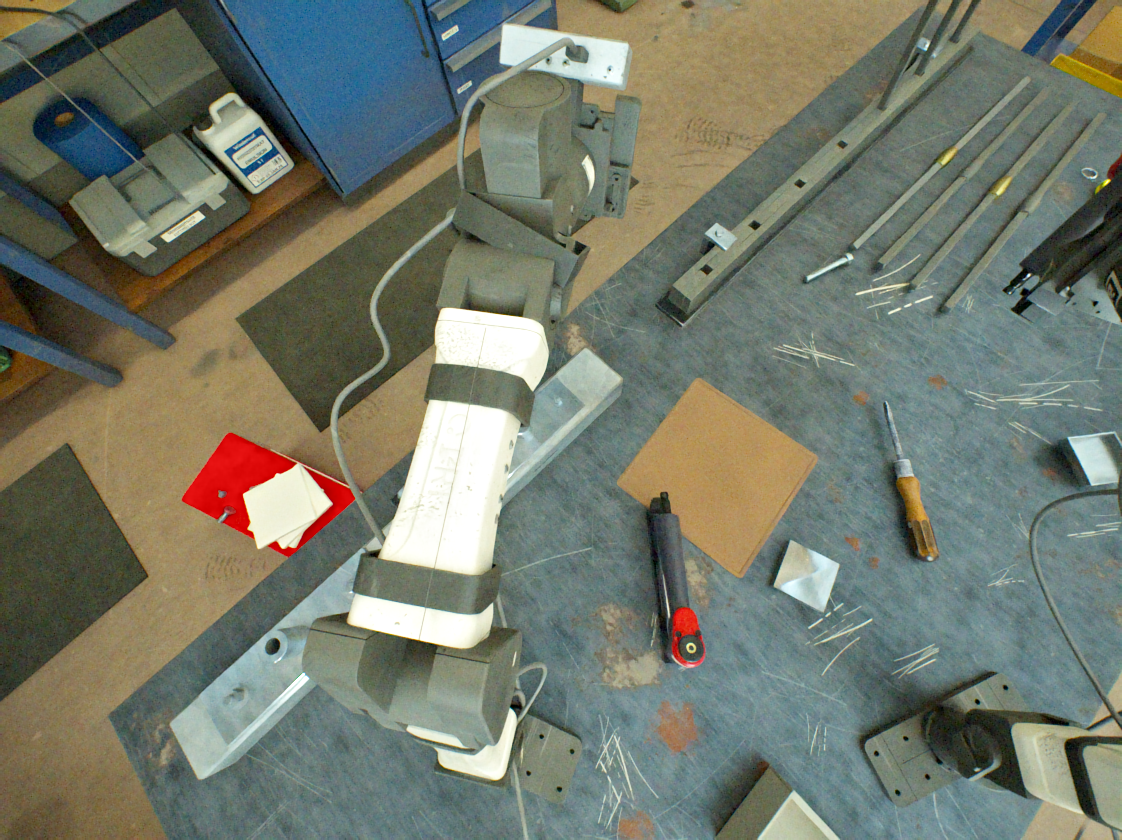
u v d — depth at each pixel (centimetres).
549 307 30.1
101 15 104.8
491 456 26.0
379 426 157.5
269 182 171.8
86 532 149.4
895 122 89.1
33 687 135.0
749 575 64.0
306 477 120.3
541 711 59.7
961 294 75.1
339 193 179.6
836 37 211.5
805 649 60.6
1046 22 128.9
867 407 71.3
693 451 70.2
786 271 80.3
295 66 140.1
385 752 59.0
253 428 159.6
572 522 67.6
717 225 77.1
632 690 60.0
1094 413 69.3
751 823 50.9
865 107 92.4
